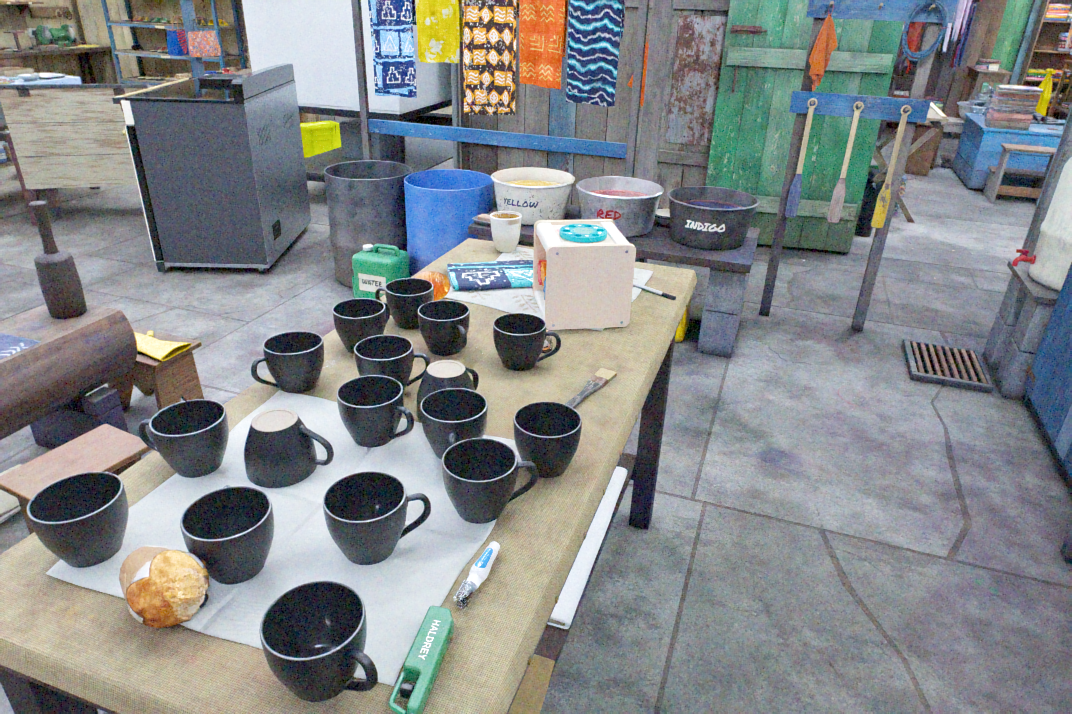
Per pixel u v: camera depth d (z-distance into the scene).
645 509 2.120
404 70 3.694
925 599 1.935
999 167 5.746
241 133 3.555
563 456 1.011
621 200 3.077
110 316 2.281
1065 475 2.451
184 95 3.591
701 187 3.285
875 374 3.091
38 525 0.805
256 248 3.824
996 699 1.664
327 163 5.306
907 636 1.821
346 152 5.506
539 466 1.020
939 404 2.877
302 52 4.655
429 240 3.479
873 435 2.657
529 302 1.621
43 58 7.709
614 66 3.334
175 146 3.576
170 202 3.702
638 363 1.374
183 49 5.991
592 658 1.731
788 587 1.960
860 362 3.189
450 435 1.003
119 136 4.452
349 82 4.643
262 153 3.750
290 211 4.232
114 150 4.478
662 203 4.822
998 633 1.839
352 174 3.859
